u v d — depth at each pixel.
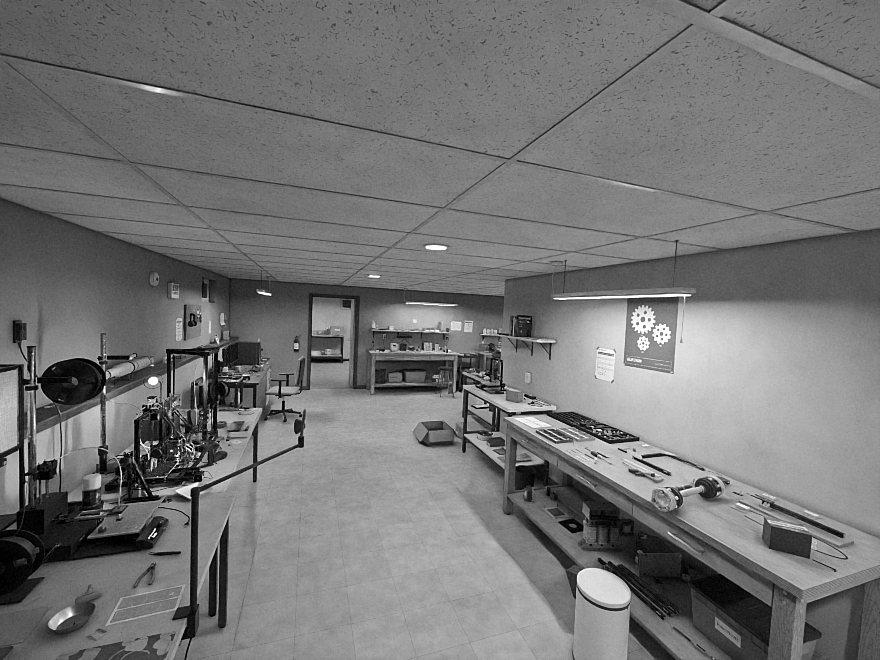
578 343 3.646
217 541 1.671
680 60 0.687
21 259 2.075
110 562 1.489
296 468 4.133
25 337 2.074
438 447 4.979
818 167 1.111
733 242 2.161
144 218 2.261
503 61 0.712
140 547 1.564
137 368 3.213
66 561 1.483
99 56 0.753
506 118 0.917
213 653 1.914
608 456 2.548
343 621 2.147
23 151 1.279
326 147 1.133
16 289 2.046
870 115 0.832
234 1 0.600
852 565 1.485
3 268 1.956
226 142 1.131
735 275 2.314
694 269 2.563
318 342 12.348
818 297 1.933
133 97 0.901
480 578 2.548
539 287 4.295
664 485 2.135
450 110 0.893
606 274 3.326
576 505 3.167
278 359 7.791
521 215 1.795
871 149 0.987
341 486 3.766
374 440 5.130
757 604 1.860
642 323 2.951
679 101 0.813
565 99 0.826
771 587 1.448
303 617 2.161
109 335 3.012
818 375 1.925
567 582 2.549
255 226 2.343
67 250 2.464
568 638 2.104
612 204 1.559
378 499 3.543
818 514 1.883
